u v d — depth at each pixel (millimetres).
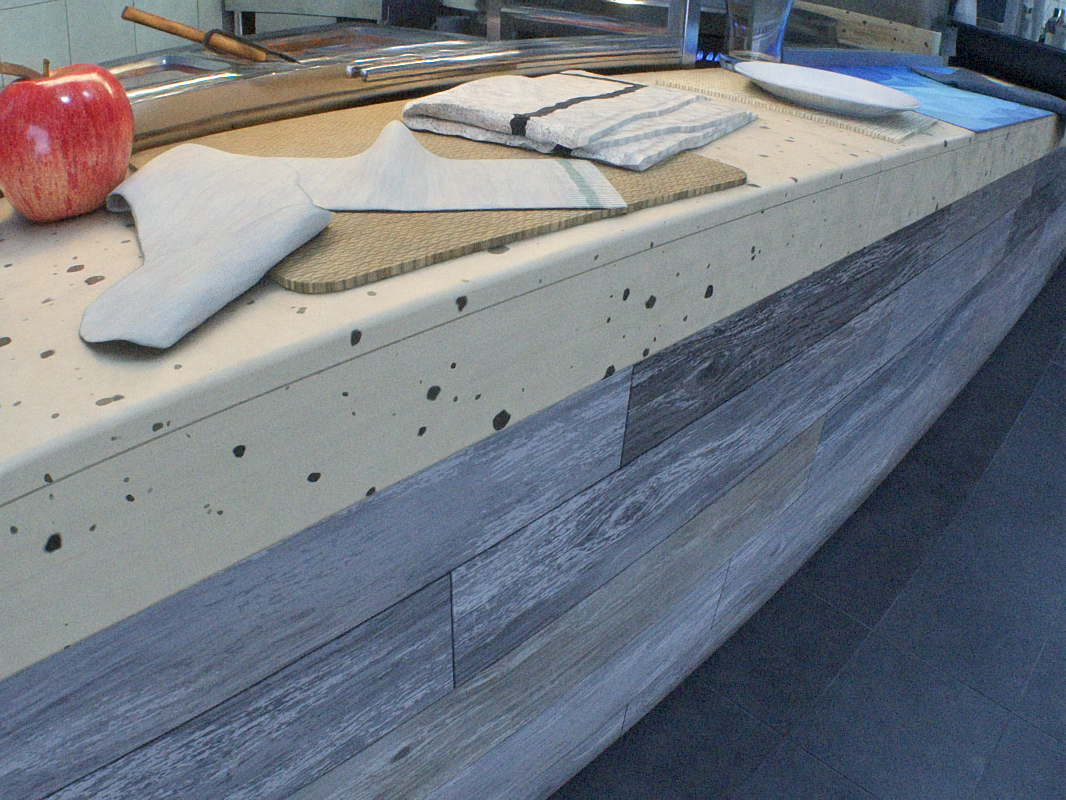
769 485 1042
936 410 1759
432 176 368
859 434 1286
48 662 367
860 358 1116
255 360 235
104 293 266
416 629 600
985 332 1910
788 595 1315
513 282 302
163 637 422
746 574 1142
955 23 1354
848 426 1213
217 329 249
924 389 1554
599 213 348
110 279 282
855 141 551
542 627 746
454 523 577
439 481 545
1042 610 1264
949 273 1347
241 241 272
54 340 240
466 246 306
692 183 396
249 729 508
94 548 215
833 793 977
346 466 280
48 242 318
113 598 227
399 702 627
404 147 369
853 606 1291
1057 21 2329
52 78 304
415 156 372
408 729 656
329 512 283
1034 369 2086
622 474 727
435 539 569
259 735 518
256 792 542
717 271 410
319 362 252
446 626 628
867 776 997
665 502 821
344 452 276
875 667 1173
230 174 366
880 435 1408
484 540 614
